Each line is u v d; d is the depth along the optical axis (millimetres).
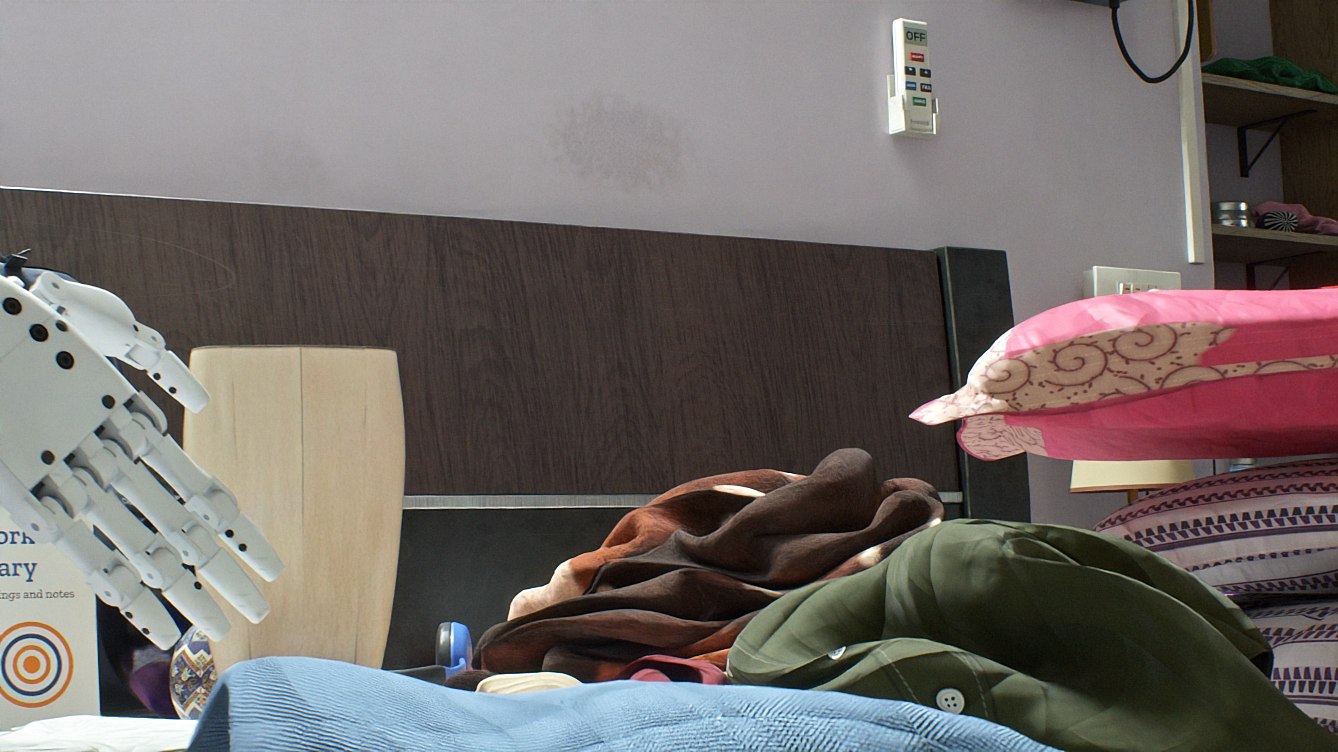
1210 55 3140
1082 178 2932
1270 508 1018
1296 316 970
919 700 667
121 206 2127
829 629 783
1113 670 684
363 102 2351
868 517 1585
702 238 2506
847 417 2567
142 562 776
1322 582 1042
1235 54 4304
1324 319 967
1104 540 751
